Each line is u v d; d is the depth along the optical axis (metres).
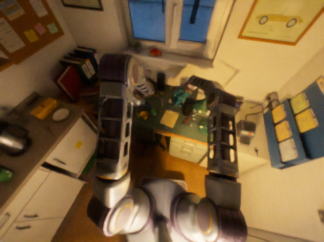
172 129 1.309
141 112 1.353
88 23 1.374
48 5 1.253
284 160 0.948
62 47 1.492
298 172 0.881
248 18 0.937
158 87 1.575
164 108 1.462
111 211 0.408
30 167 0.959
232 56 1.186
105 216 0.401
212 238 0.389
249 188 1.348
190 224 0.484
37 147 1.047
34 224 1.096
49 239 1.299
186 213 0.507
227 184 0.435
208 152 0.540
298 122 0.956
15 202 0.910
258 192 1.205
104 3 1.174
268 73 1.204
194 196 0.573
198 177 1.738
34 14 1.174
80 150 1.437
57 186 1.229
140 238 0.559
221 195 0.423
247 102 1.497
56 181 1.204
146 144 1.875
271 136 1.115
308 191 0.790
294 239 0.852
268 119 1.211
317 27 0.878
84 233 1.431
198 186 1.678
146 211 0.550
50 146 1.050
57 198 1.266
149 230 0.574
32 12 1.157
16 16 1.067
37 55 1.281
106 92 0.390
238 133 1.232
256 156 1.145
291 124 0.985
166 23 1.236
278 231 0.914
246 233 0.398
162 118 1.383
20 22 1.099
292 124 0.976
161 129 1.310
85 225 1.470
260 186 1.199
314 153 0.806
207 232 0.403
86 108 1.475
